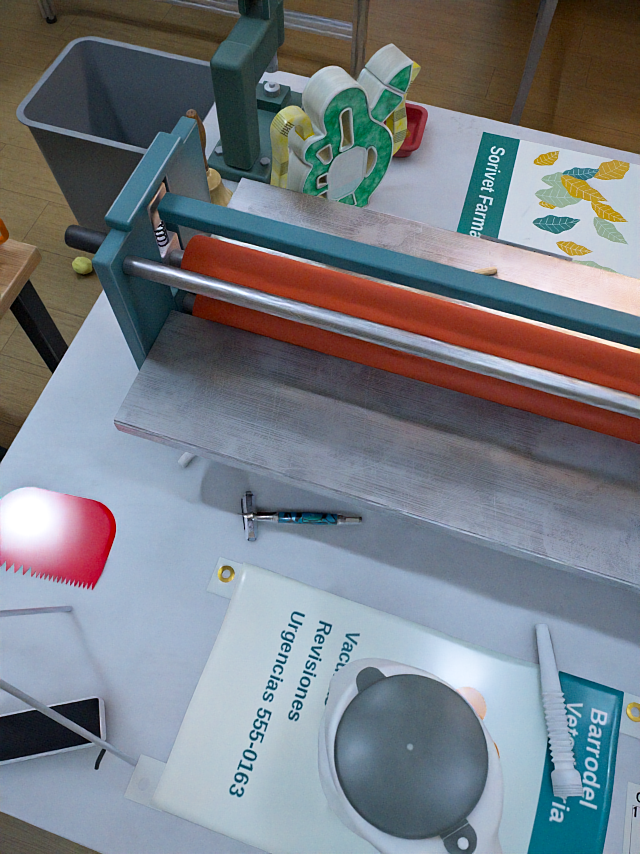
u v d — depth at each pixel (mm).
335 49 2545
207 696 687
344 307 669
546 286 770
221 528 768
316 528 769
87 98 1688
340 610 728
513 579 745
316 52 2536
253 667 701
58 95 1581
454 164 1027
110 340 879
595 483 662
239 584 736
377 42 2566
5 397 1865
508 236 964
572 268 782
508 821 640
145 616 723
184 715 680
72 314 1991
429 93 2438
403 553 757
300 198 826
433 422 691
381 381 712
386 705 472
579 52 2553
